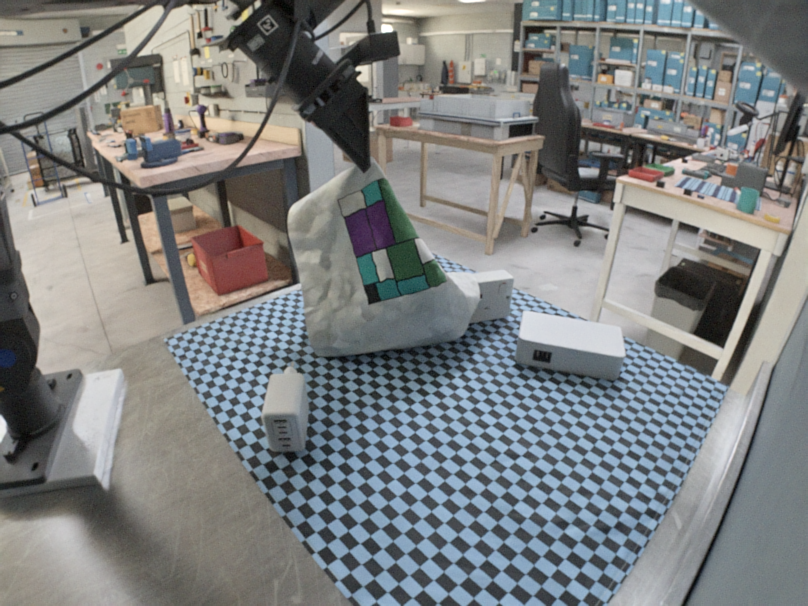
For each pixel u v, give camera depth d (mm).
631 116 4117
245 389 508
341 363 555
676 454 405
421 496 380
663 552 310
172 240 1724
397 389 511
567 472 397
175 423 454
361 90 437
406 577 310
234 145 2043
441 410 480
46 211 4480
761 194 1587
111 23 7403
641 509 351
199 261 2245
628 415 462
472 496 379
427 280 515
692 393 487
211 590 291
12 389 348
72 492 356
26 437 381
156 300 2499
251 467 405
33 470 348
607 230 3346
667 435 430
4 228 312
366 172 502
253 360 558
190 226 3000
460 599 292
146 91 3328
